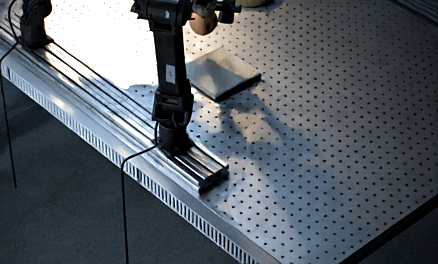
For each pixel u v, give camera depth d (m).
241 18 3.067
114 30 3.020
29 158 3.766
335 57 2.939
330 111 2.773
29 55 2.884
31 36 2.886
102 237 3.495
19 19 3.001
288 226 2.474
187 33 3.013
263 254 2.414
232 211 2.507
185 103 2.555
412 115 2.764
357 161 2.637
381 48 2.971
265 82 2.857
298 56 2.941
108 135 2.702
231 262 3.421
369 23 3.056
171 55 2.439
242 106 2.784
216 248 3.465
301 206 2.521
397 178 2.593
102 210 3.584
